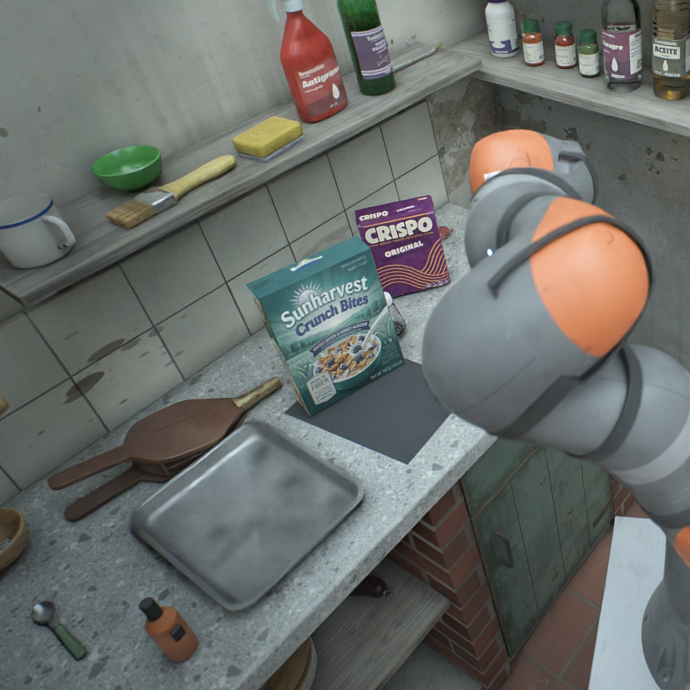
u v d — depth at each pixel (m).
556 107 1.957
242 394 1.428
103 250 1.117
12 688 1.038
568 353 0.623
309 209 1.628
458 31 1.864
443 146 1.943
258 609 1.121
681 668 1.036
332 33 1.559
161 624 1.012
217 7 1.342
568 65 1.707
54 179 1.204
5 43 1.096
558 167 0.993
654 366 0.750
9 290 1.046
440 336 0.630
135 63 1.254
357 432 1.386
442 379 0.629
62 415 1.314
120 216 1.162
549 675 1.886
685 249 1.980
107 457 1.261
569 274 0.611
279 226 1.576
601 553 2.149
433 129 1.874
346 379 1.436
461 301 0.631
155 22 1.261
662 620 1.072
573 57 1.705
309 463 1.320
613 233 0.648
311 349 1.351
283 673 1.393
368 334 1.426
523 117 2.044
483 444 1.390
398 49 1.720
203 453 1.325
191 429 1.341
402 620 1.539
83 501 1.263
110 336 1.343
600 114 1.887
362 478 1.305
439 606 1.561
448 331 0.626
